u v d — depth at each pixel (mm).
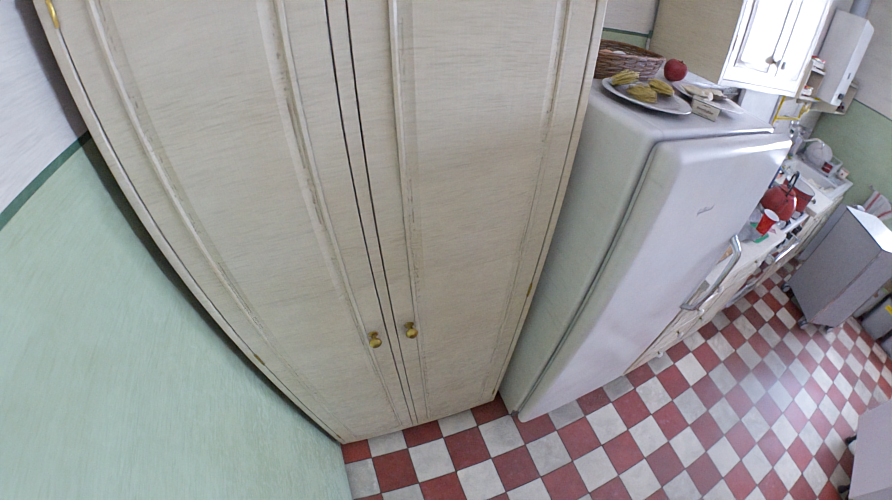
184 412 378
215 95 303
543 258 734
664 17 807
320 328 637
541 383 1006
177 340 425
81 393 205
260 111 337
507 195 562
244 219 421
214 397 482
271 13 273
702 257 721
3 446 102
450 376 1017
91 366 232
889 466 579
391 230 533
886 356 1263
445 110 420
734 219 652
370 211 494
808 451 1008
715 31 665
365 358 774
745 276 1252
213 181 367
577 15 377
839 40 1062
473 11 339
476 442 1331
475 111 435
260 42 287
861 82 1341
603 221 595
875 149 1375
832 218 1466
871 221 1191
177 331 432
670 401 1396
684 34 766
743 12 572
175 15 230
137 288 354
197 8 236
